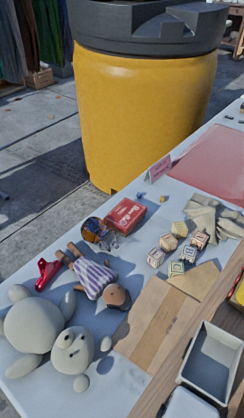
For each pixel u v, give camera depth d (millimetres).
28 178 2213
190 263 768
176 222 841
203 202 962
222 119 1436
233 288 560
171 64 1389
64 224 1860
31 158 2417
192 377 428
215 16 1311
